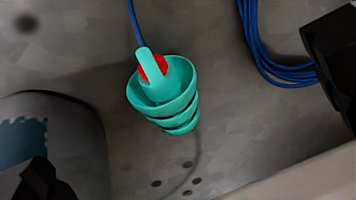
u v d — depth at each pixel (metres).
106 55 0.181
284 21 0.191
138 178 0.240
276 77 0.212
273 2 0.183
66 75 0.184
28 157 0.151
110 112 0.203
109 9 0.168
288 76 0.204
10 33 0.165
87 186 0.156
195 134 0.227
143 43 0.166
